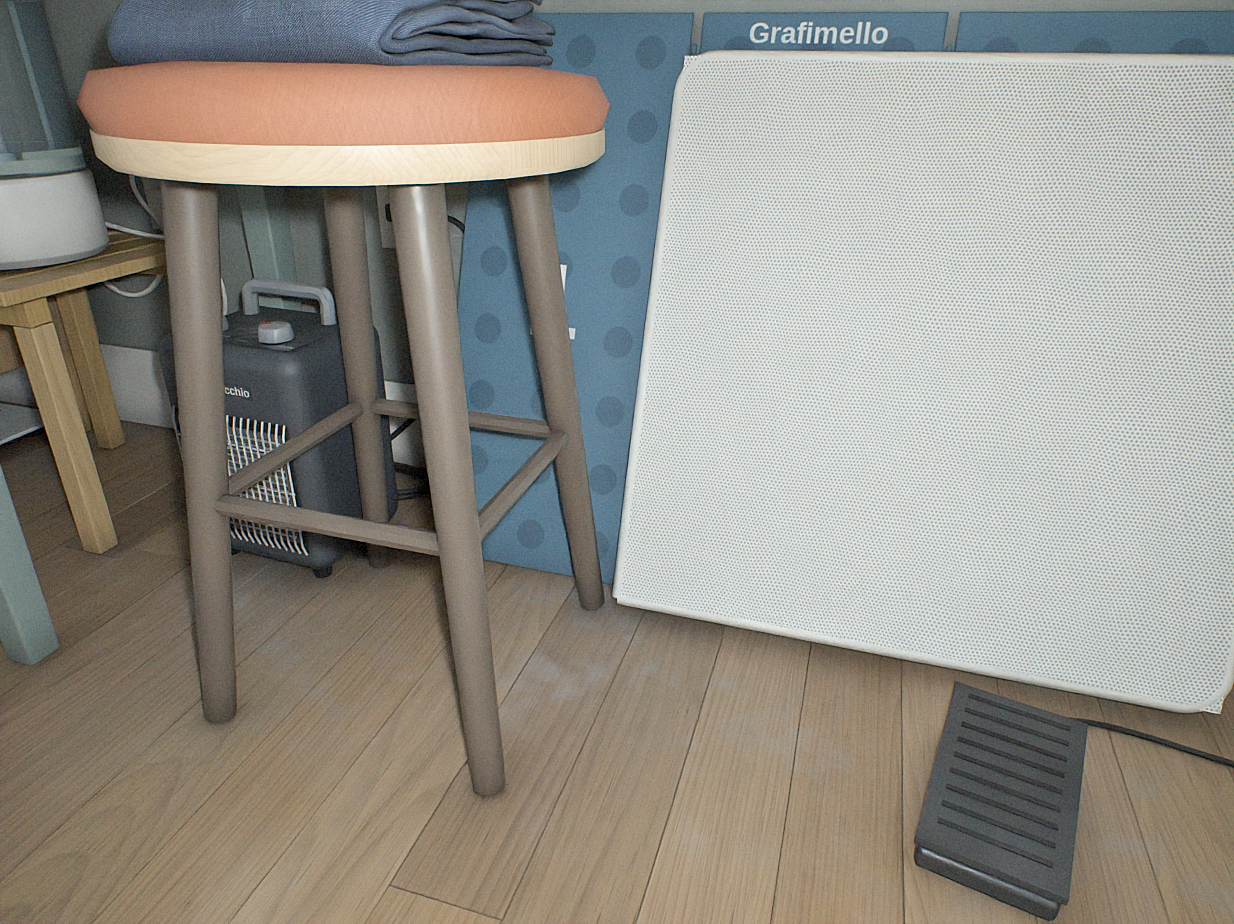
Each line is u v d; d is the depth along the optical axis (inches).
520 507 35.01
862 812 23.88
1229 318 25.99
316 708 27.42
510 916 20.81
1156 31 27.29
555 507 34.57
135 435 47.19
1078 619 27.63
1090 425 27.28
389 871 21.92
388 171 16.88
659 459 31.25
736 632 31.43
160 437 46.98
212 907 20.92
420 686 28.45
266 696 27.91
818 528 29.84
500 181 34.06
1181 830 23.46
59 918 20.60
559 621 31.91
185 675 28.80
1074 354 27.31
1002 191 27.60
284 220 38.20
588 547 30.99
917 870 22.16
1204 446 26.37
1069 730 23.92
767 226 29.73
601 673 29.21
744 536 30.56
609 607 32.78
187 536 37.23
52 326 32.09
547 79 18.54
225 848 22.50
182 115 16.20
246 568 34.95
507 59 20.16
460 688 22.99
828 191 29.11
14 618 28.27
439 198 18.80
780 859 22.44
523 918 20.77
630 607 32.80
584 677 29.00
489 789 23.97
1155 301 26.55
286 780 24.65
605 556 34.13
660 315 30.92
